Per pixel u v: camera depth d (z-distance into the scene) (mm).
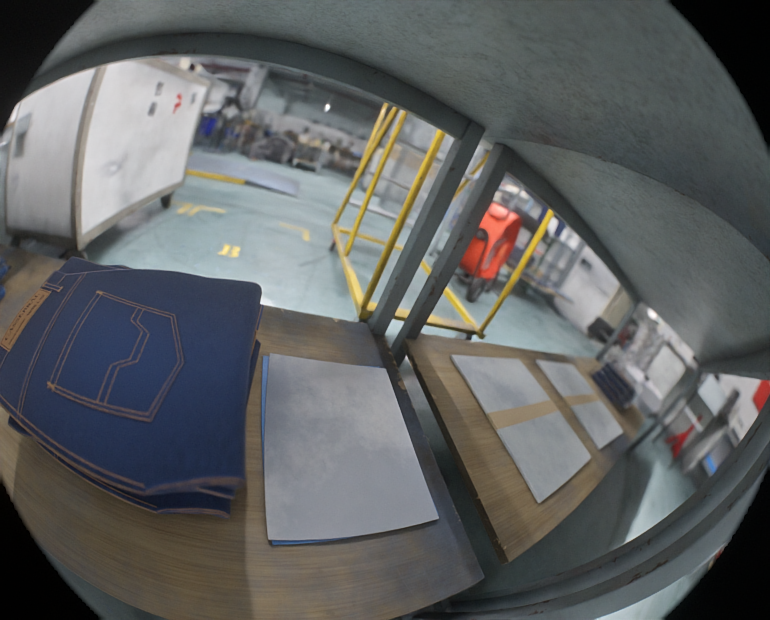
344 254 1211
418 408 815
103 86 212
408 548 257
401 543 262
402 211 723
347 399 453
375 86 353
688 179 103
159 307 241
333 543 236
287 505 255
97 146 348
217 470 151
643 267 537
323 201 2850
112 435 113
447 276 628
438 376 626
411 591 197
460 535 291
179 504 170
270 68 5925
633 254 521
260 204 1925
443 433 495
